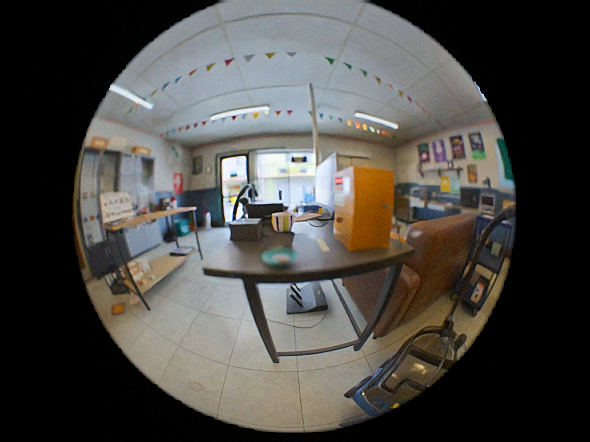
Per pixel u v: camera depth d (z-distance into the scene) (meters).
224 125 2.315
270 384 0.247
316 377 0.294
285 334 0.623
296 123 2.637
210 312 0.719
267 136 3.147
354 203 0.337
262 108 1.890
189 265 1.355
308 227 0.643
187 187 3.085
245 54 0.670
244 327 0.651
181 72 0.541
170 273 1.068
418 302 0.372
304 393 0.191
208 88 1.072
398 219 3.343
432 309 0.450
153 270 0.786
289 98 1.698
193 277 1.127
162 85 0.539
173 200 2.380
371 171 0.326
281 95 1.604
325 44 0.574
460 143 0.946
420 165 2.327
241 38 0.414
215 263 0.293
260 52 0.685
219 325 0.618
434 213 2.114
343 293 0.997
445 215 1.749
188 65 0.497
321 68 0.987
